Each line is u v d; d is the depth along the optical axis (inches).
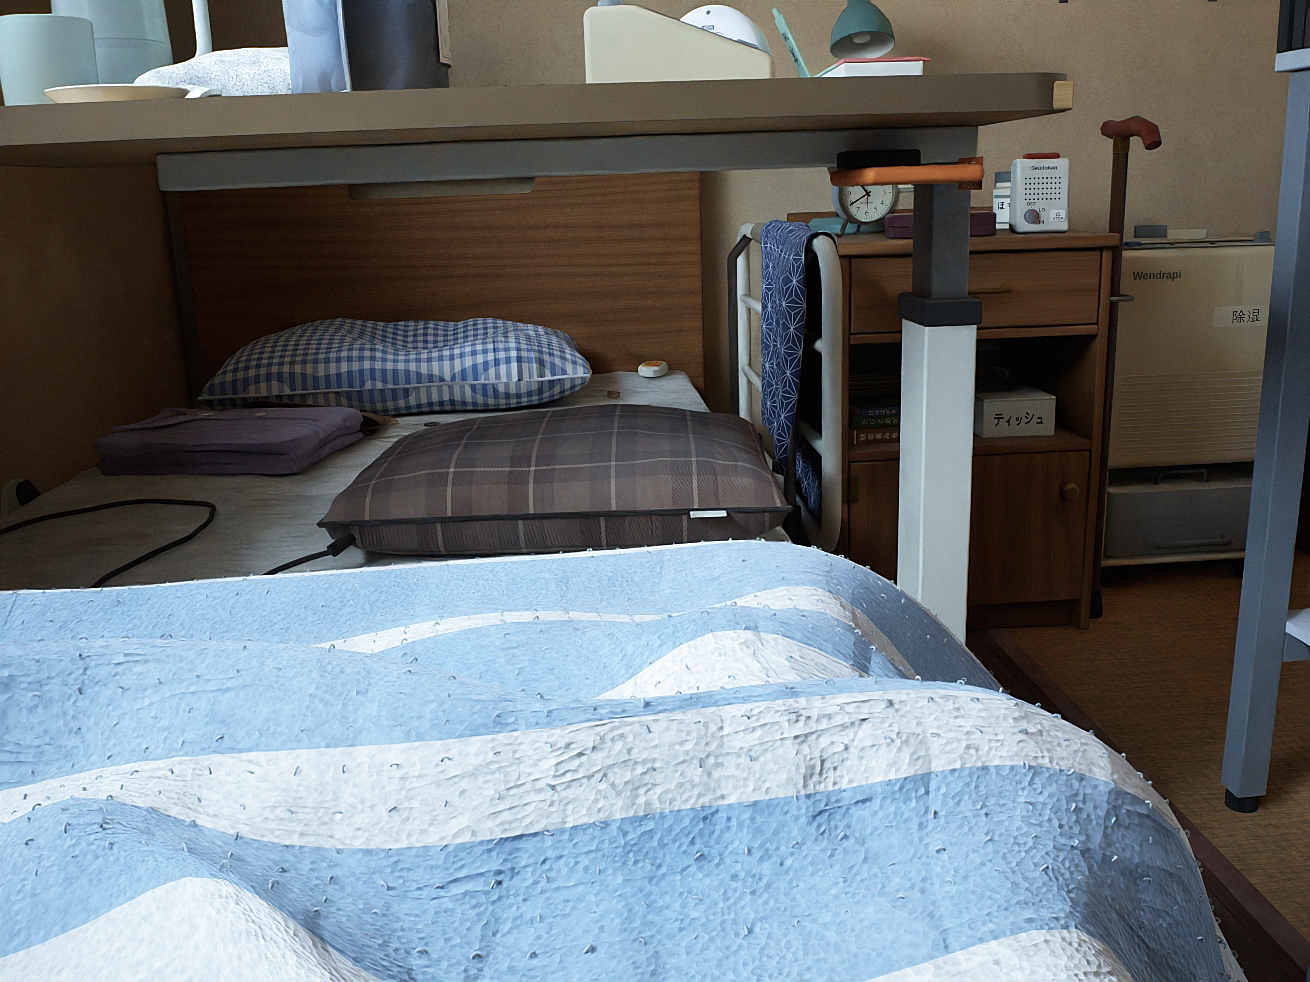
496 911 10.34
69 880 10.13
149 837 10.18
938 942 9.52
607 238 78.01
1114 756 12.07
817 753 11.43
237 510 46.77
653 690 13.95
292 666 12.52
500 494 38.03
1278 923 42.38
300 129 27.23
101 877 9.98
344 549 37.99
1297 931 41.90
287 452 51.97
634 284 78.92
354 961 8.97
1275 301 45.18
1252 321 73.23
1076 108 80.79
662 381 74.76
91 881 10.02
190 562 39.67
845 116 28.80
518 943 10.01
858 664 14.41
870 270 64.52
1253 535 47.59
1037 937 9.35
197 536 43.07
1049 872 10.31
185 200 75.34
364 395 63.66
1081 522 69.32
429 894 10.43
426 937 9.94
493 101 27.40
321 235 76.56
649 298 79.24
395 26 29.14
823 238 48.06
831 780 11.29
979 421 69.91
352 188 78.57
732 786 11.22
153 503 47.69
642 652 14.71
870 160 33.78
